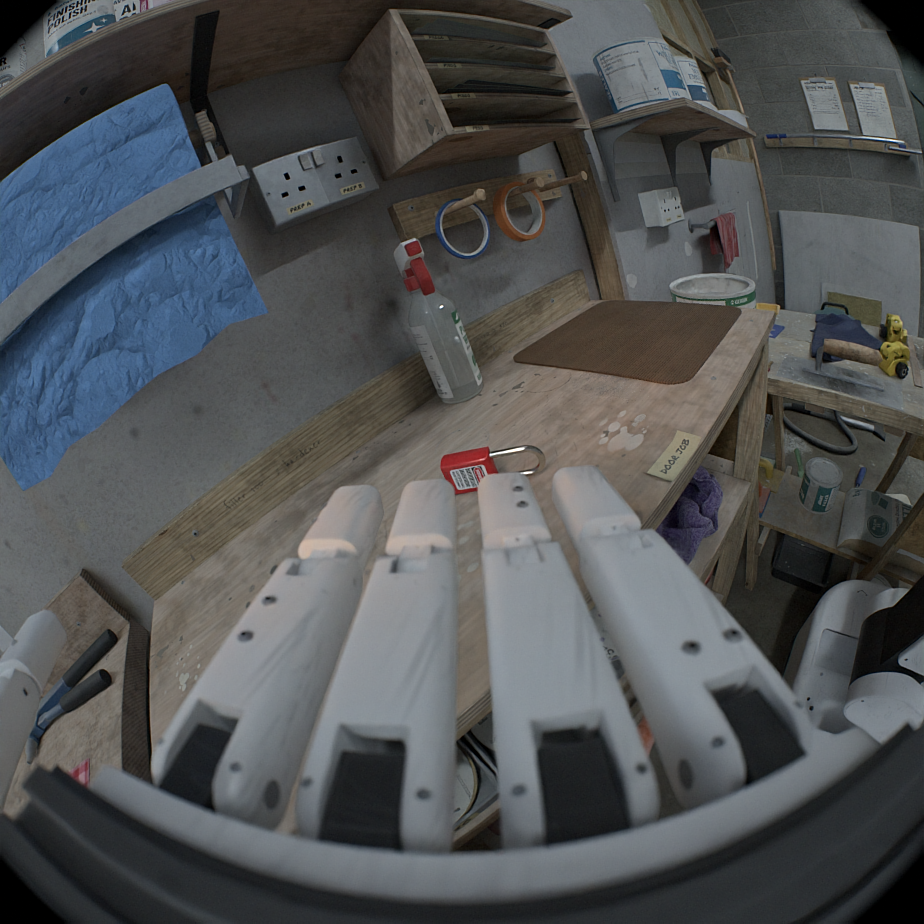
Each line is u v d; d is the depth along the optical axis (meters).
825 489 0.706
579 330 0.585
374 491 0.099
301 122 0.342
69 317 0.153
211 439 0.411
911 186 0.552
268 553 0.384
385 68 0.283
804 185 1.126
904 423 0.342
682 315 0.507
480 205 0.513
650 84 0.389
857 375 0.449
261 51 0.224
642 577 0.052
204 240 0.200
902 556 0.473
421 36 0.243
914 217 0.642
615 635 0.052
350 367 0.498
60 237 0.131
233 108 0.283
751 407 0.520
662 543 0.060
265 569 0.361
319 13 0.196
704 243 0.894
